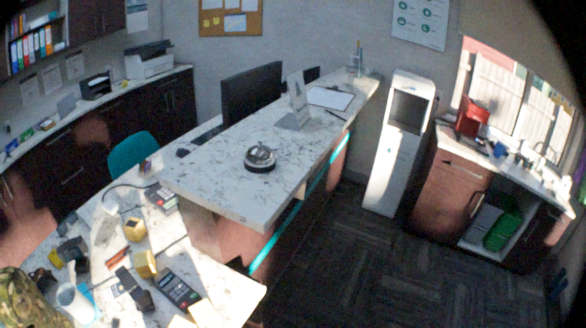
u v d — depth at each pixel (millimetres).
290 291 1522
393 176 1832
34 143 1225
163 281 703
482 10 949
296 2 1715
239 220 546
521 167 1232
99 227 881
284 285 1556
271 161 646
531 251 1201
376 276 1600
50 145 1398
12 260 1126
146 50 2043
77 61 1681
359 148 2241
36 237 1404
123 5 1600
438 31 1299
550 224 1001
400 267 1648
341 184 2393
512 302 1212
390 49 1608
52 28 1188
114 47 2022
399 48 1565
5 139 1173
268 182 622
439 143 1344
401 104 1630
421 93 1390
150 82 2178
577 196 943
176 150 1361
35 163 1296
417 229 1770
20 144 1219
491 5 866
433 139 1614
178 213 978
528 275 1367
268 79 1261
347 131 1971
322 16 1703
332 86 1325
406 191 2209
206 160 691
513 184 1508
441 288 1468
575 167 915
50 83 1490
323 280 1588
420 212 1684
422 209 1663
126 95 1981
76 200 1801
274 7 1824
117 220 922
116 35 1962
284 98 1109
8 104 1088
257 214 536
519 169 1201
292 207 1280
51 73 1450
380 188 1947
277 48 2063
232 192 589
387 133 1678
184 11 2208
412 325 1277
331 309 1419
